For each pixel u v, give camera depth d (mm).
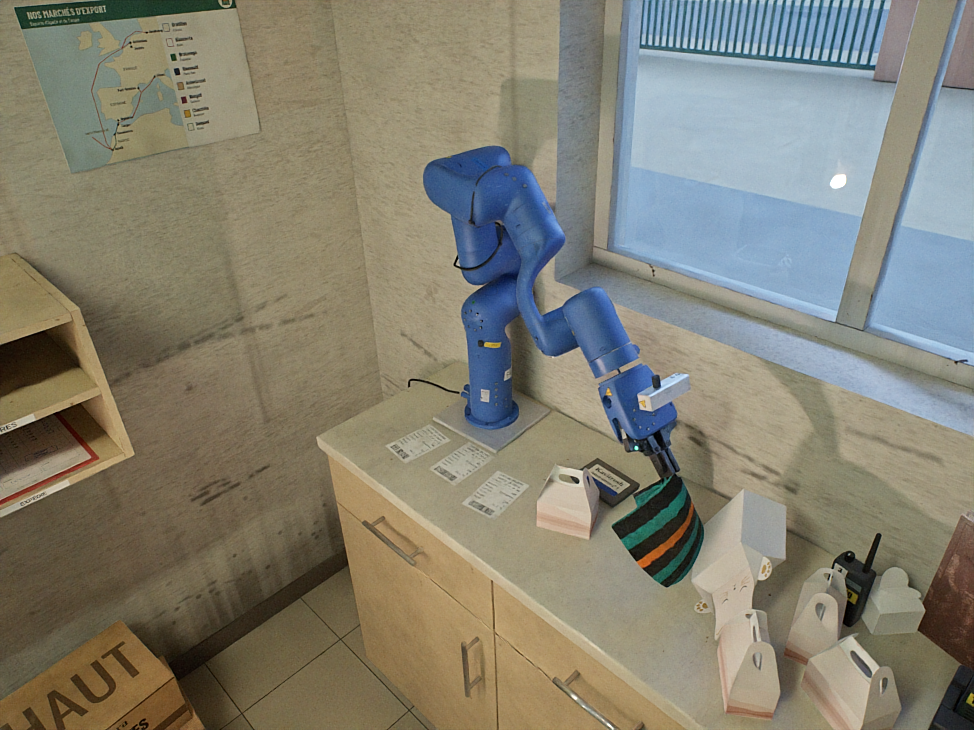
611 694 1133
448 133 1534
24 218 1358
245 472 1953
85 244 1452
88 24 1318
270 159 1677
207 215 1616
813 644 1025
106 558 1742
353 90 1717
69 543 1659
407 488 1414
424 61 1499
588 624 1126
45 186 1364
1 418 1141
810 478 1222
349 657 2086
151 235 1541
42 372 1260
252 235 1714
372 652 1925
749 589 1035
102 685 1623
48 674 1652
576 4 1235
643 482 1409
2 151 1295
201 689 2012
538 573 1218
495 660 1397
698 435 1365
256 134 1630
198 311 1684
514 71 1335
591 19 1276
